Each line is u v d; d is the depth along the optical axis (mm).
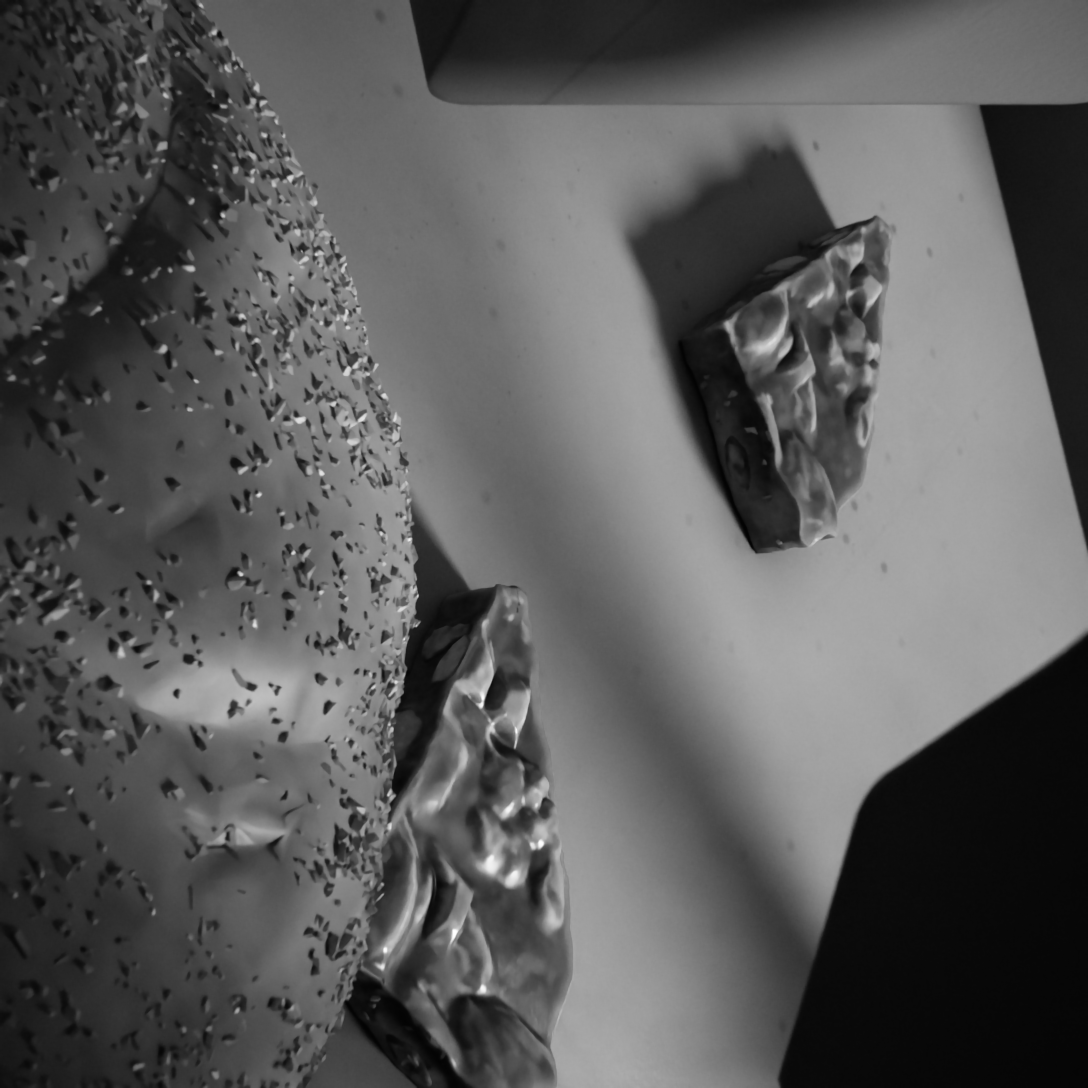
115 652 103
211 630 107
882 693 243
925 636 253
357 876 119
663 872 207
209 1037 105
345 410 120
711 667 219
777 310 226
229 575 108
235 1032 108
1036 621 274
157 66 117
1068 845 66
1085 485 318
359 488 120
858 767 236
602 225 219
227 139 119
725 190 238
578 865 198
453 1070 170
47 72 106
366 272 191
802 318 232
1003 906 71
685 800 212
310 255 123
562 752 199
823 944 86
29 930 95
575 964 195
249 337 113
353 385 123
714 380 224
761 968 216
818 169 254
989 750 69
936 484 262
